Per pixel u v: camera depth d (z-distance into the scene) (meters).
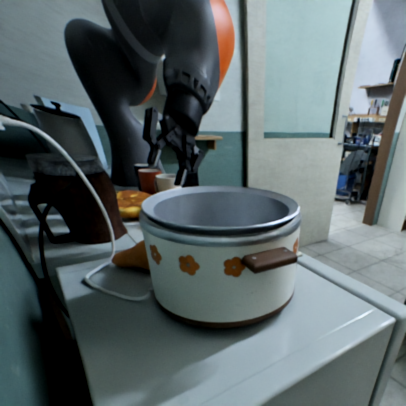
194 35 0.582
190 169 0.645
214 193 0.529
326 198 2.767
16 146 1.442
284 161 2.285
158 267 0.395
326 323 0.459
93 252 0.649
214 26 0.597
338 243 2.991
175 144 0.603
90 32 1.036
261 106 1.977
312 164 2.476
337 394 0.460
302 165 2.413
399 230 3.369
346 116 2.428
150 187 1.023
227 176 2.093
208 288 0.377
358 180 4.423
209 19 0.589
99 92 1.072
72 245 0.676
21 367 0.290
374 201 3.401
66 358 0.633
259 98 1.945
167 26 0.580
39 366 0.357
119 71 1.069
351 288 0.569
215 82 0.626
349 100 2.428
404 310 0.510
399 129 3.071
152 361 0.375
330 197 2.796
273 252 0.367
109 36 1.067
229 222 0.558
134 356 0.381
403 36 4.311
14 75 1.390
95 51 1.036
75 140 1.155
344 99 2.391
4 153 1.436
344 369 0.434
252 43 1.794
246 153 2.081
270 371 0.367
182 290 0.388
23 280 0.480
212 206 0.538
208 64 0.601
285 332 0.435
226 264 0.360
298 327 0.447
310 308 0.494
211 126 1.877
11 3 1.361
